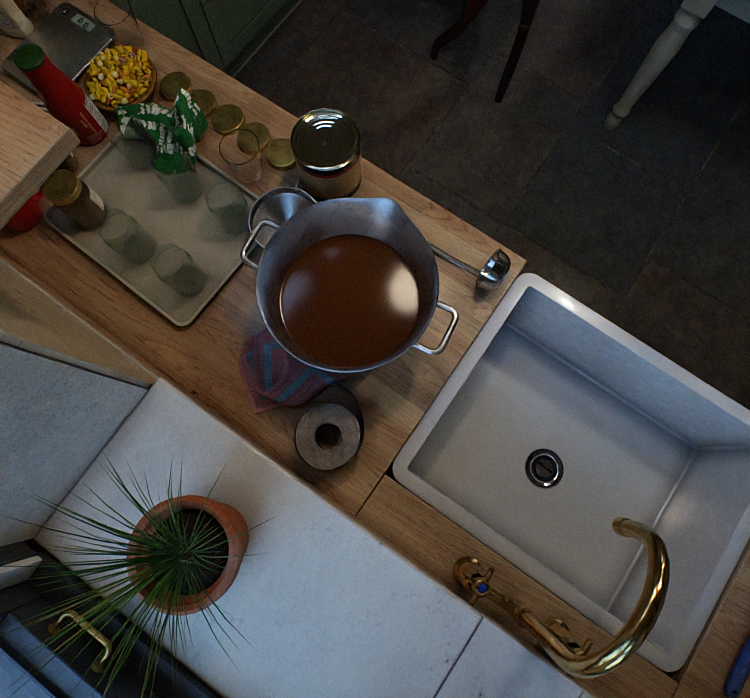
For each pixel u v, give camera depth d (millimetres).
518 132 2080
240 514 730
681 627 867
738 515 909
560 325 1056
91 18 1105
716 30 2181
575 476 1137
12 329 502
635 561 1096
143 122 1027
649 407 1125
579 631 851
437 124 2090
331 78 2143
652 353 962
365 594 711
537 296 1012
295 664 693
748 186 2020
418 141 2074
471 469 1143
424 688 685
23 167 443
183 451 755
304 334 883
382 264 909
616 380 1113
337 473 910
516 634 845
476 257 995
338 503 899
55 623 650
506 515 1121
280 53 2172
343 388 935
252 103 1074
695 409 1003
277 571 719
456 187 2028
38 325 610
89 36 1095
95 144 1057
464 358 963
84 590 705
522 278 996
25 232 1016
